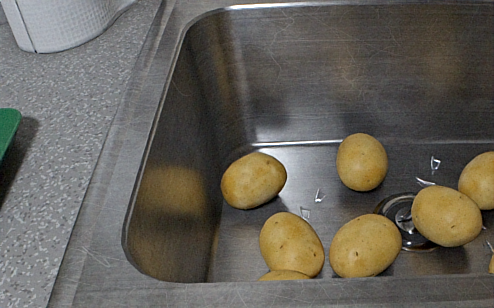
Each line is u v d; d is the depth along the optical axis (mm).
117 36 510
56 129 418
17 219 357
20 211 362
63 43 492
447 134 657
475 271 538
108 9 513
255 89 606
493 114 636
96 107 434
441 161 639
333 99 619
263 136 655
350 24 550
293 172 632
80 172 384
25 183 380
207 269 541
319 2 534
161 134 425
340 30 555
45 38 484
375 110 631
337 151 654
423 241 564
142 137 402
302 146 661
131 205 360
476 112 634
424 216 525
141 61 469
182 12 529
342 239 502
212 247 562
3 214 361
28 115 433
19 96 453
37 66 484
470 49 572
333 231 575
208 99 580
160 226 412
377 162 569
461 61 583
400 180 620
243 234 575
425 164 636
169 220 435
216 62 568
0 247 342
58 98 446
